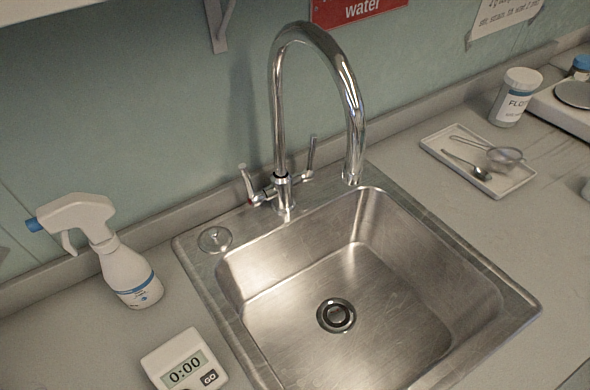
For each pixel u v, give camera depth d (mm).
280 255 752
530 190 734
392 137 848
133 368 539
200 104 545
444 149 811
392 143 835
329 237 812
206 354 489
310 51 587
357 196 764
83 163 508
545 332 553
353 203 776
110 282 523
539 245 652
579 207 703
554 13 904
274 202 701
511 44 894
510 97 802
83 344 563
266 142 673
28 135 444
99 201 428
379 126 799
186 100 528
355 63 657
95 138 493
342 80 372
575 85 860
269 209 718
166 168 591
